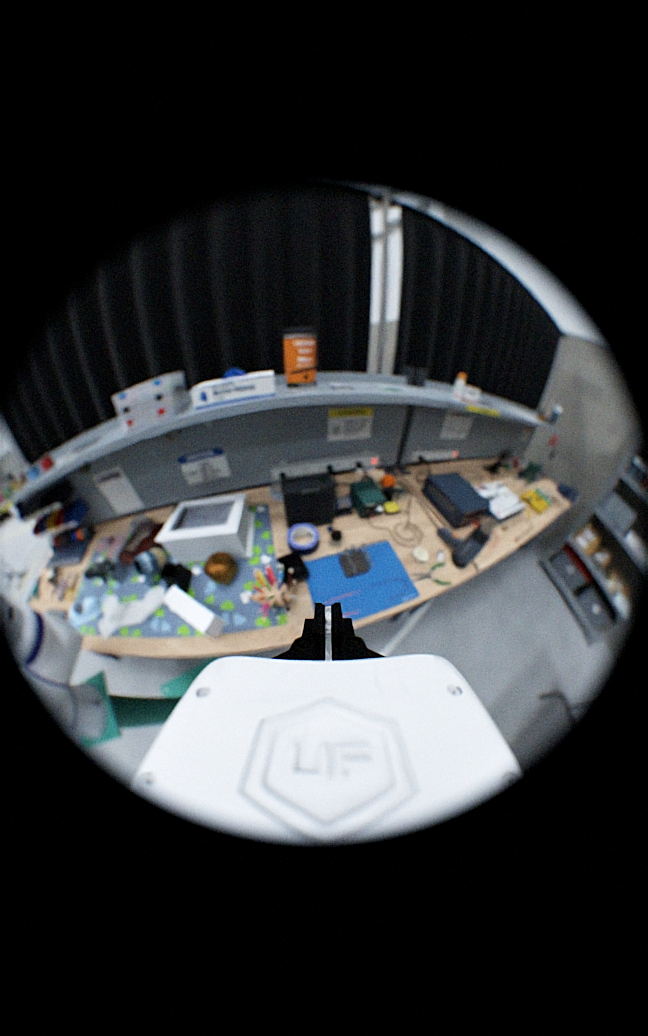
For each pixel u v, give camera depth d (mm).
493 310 550
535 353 741
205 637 484
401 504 906
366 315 627
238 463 834
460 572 629
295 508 719
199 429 675
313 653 87
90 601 445
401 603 566
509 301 500
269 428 764
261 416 719
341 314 597
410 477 1072
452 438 1035
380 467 1266
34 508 420
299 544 692
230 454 793
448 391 804
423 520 829
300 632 516
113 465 617
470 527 789
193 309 441
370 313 611
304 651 85
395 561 682
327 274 478
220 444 748
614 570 575
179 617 517
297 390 548
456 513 745
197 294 409
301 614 557
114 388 538
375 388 617
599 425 660
